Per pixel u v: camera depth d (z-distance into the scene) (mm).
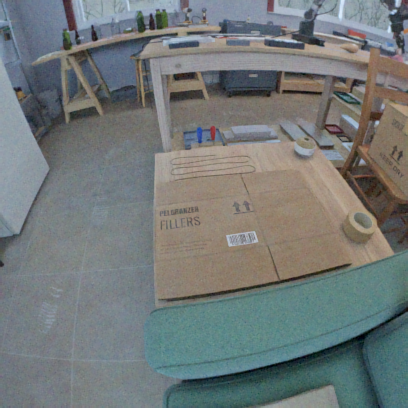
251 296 400
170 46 742
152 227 1267
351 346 459
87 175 1623
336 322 344
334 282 395
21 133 1255
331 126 1716
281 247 623
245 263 596
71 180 1595
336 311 353
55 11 1811
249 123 2066
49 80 2468
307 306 366
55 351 788
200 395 404
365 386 365
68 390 678
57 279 1040
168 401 405
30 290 985
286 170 852
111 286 1027
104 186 1522
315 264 580
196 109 2319
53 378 703
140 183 1523
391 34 2438
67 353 790
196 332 347
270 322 353
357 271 410
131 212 1348
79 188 1524
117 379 737
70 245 1189
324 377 399
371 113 890
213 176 872
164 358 323
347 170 1133
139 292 1009
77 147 1936
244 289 562
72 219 1324
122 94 2613
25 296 959
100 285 1029
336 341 360
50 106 2458
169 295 541
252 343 333
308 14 903
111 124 2204
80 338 844
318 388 371
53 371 725
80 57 2136
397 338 320
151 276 1066
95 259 1129
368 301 357
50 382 689
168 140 1052
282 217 697
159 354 326
